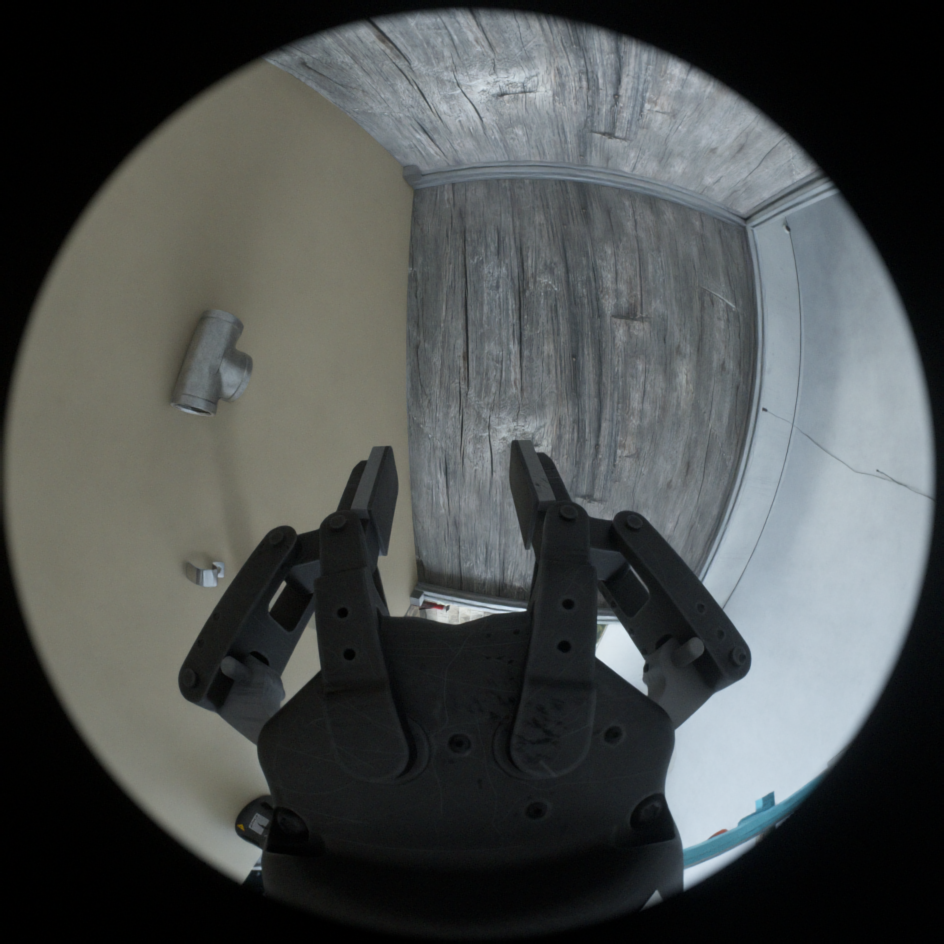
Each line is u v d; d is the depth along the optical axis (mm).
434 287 625
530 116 232
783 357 1397
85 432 81
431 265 604
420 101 192
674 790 1398
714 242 380
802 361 1299
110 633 85
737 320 446
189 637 193
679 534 692
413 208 544
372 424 604
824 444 1136
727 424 554
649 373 579
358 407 544
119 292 76
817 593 986
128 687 79
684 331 513
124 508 133
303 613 72
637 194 395
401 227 530
